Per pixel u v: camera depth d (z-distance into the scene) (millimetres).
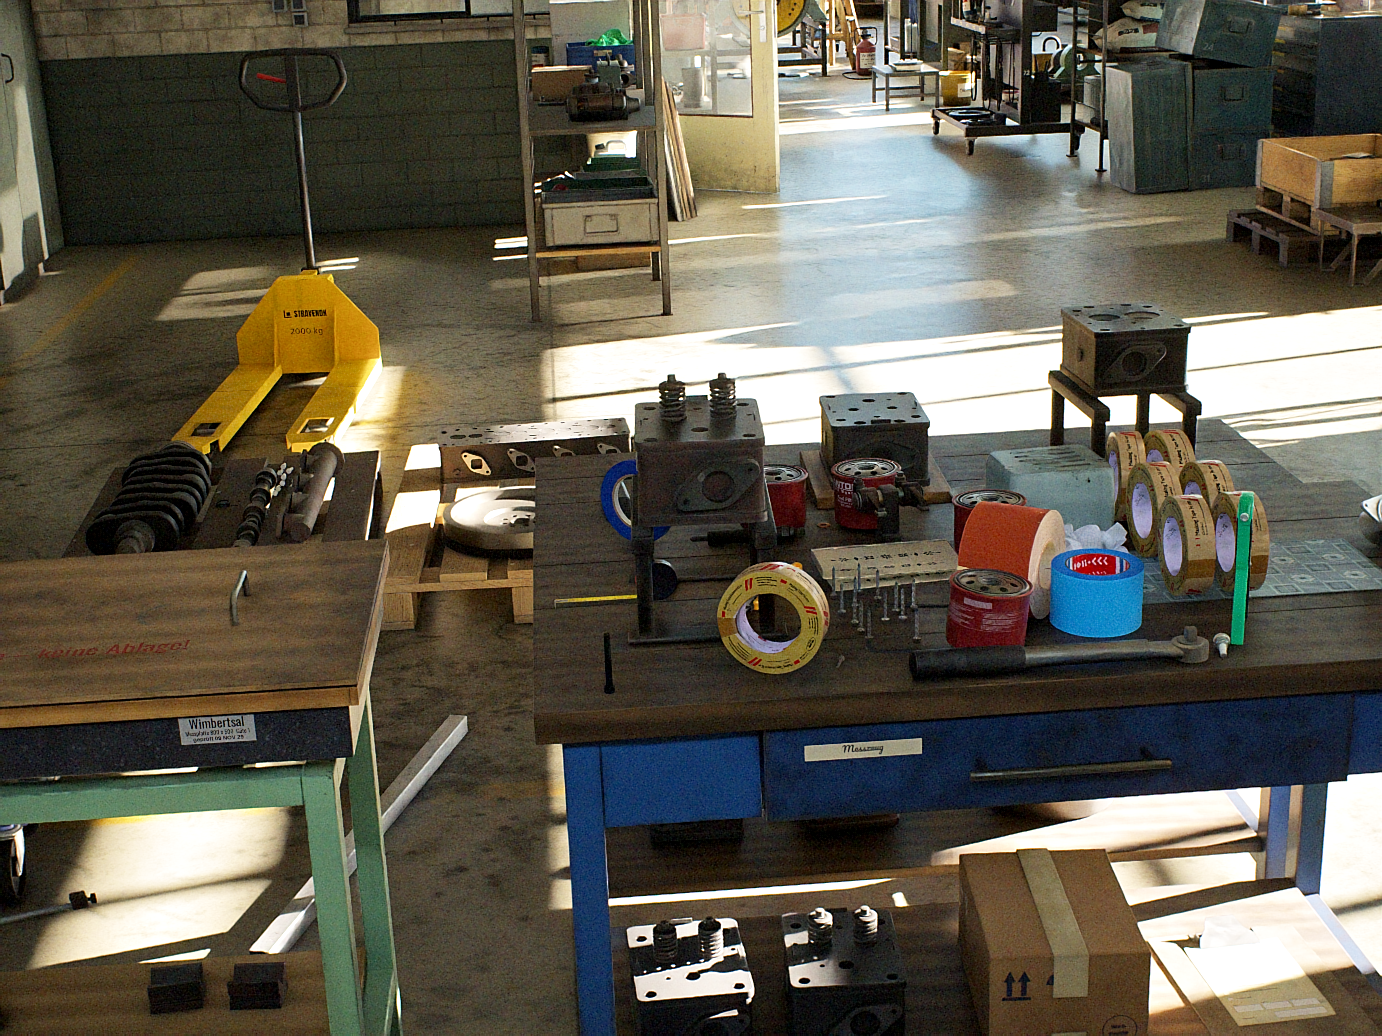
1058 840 3222
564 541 2780
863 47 17911
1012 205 10664
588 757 2256
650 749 2265
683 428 2403
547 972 3278
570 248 8196
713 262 9374
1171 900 3020
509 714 4313
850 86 17103
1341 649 2295
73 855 3744
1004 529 2379
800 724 2232
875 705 2232
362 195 10563
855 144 13351
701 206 11019
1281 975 2797
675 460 2354
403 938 3402
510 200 10636
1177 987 2785
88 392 7325
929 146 13116
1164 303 8129
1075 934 2627
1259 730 2299
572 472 3316
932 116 13585
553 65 9939
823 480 3151
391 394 7123
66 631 2479
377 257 9841
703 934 2690
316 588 2600
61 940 3437
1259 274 8633
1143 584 2524
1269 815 3154
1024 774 2244
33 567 2725
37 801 2348
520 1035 3100
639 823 2294
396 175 10545
